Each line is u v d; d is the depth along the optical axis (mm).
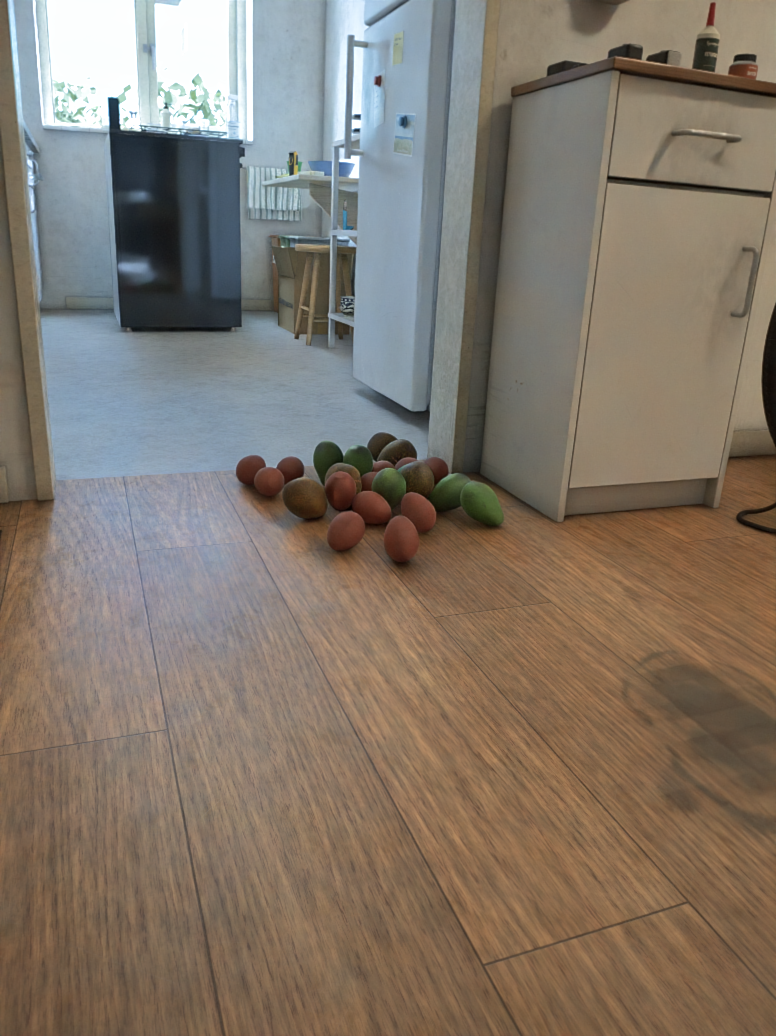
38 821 701
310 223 5099
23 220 1333
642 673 998
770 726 896
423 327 2148
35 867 650
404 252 2172
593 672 995
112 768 775
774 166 1425
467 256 1635
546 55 1561
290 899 633
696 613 1171
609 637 1086
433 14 1889
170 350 3364
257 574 1229
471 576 1261
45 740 811
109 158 3683
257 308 5150
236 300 3995
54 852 667
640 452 1537
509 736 858
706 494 1668
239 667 967
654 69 1269
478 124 1549
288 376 2895
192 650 1000
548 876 669
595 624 1122
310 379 2858
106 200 4644
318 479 1713
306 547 1343
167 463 1774
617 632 1102
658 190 1359
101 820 706
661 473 1573
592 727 881
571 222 1398
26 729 827
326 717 876
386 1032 529
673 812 753
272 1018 535
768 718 911
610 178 1403
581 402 1450
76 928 595
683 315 1464
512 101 1568
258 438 2022
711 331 1499
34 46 4263
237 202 3840
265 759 801
